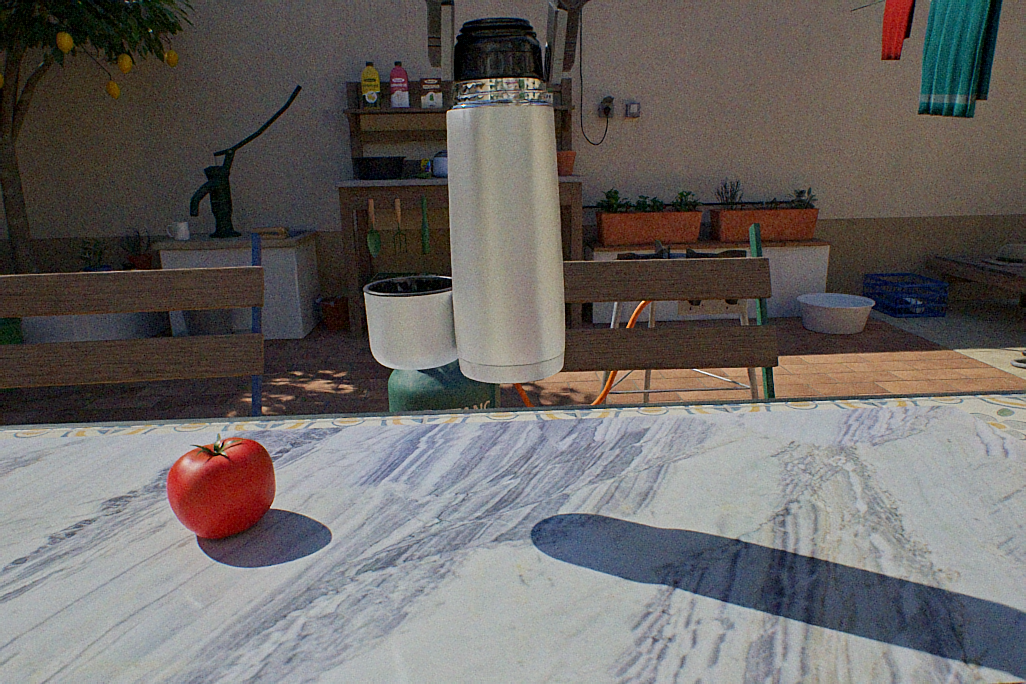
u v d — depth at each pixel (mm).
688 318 4210
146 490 503
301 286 3958
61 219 4212
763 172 4344
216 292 1014
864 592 371
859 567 393
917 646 330
